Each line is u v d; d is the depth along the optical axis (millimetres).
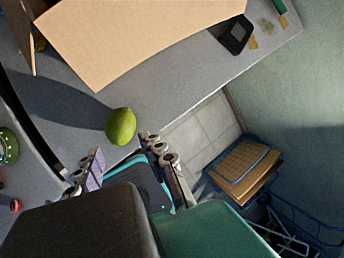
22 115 298
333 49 358
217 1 172
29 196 257
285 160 1074
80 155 281
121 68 182
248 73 924
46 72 236
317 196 861
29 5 75
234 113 1393
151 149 121
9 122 224
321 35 371
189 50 306
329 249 883
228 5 189
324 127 594
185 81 315
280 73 693
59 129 262
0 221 234
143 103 300
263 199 1562
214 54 322
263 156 1101
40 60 227
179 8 155
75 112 266
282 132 949
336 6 252
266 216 1855
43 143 337
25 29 90
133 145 307
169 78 305
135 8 126
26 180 251
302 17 393
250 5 326
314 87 544
